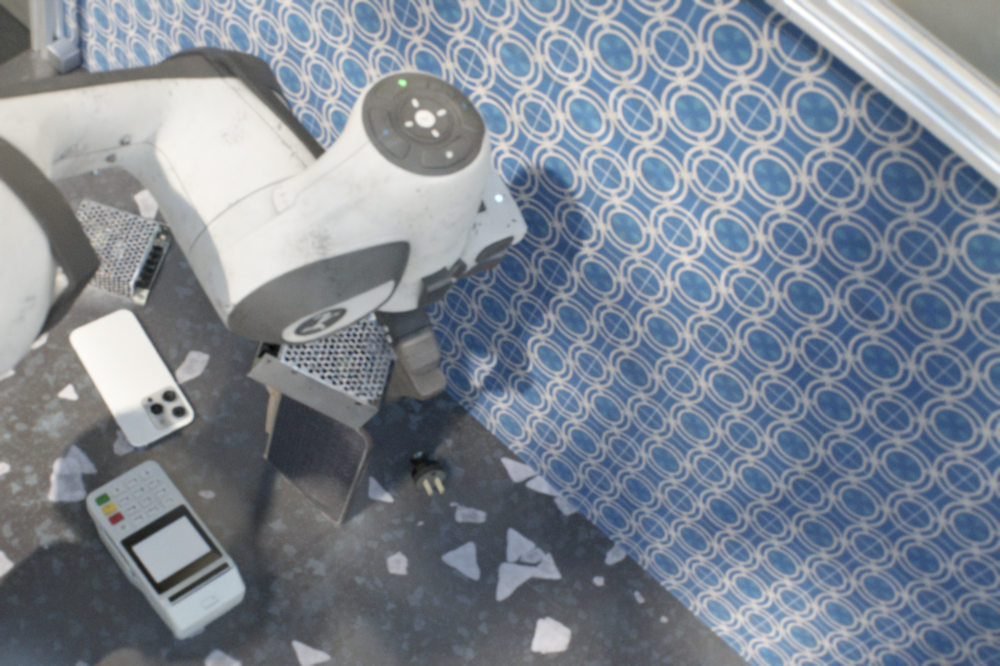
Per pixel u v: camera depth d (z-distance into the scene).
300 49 1.089
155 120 0.656
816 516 0.989
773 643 1.147
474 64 0.944
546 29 0.867
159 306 1.266
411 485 1.223
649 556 1.207
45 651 1.067
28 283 0.496
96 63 1.377
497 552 1.206
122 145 0.646
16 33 1.867
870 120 0.724
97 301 1.254
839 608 1.042
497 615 1.173
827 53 0.716
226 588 1.089
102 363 1.211
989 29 0.811
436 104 0.657
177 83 0.664
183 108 0.664
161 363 1.225
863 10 0.667
